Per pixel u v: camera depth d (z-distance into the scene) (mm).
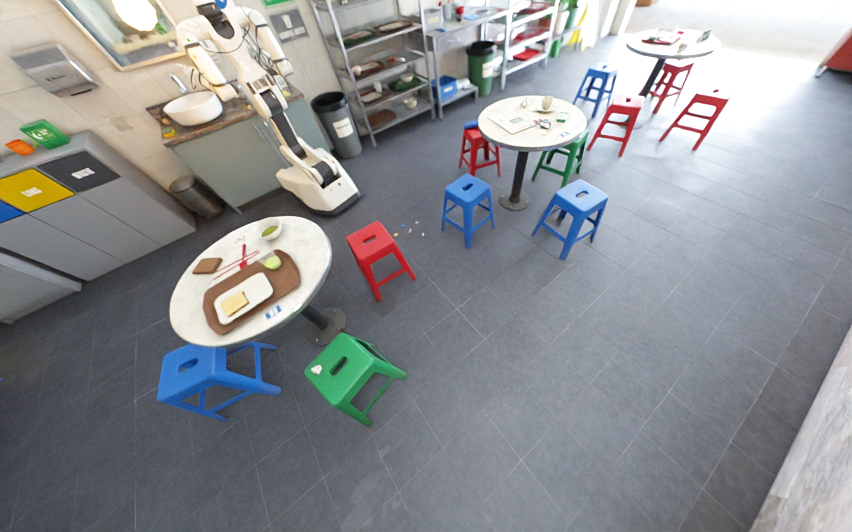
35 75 1643
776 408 1296
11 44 1616
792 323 1523
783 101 2902
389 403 1479
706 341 1512
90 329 1980
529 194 2400
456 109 3554
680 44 2142
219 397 1589
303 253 1219
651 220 2081
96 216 2056
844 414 1137
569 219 2171
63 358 1854
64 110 1880
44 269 2073
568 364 1509
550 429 1335
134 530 1257
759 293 1647
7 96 1714
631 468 1216
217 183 2341
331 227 2396
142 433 1510
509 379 1492
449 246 2123
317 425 1448
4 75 1663
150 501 1318
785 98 2934
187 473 1373
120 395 1655
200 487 1332
